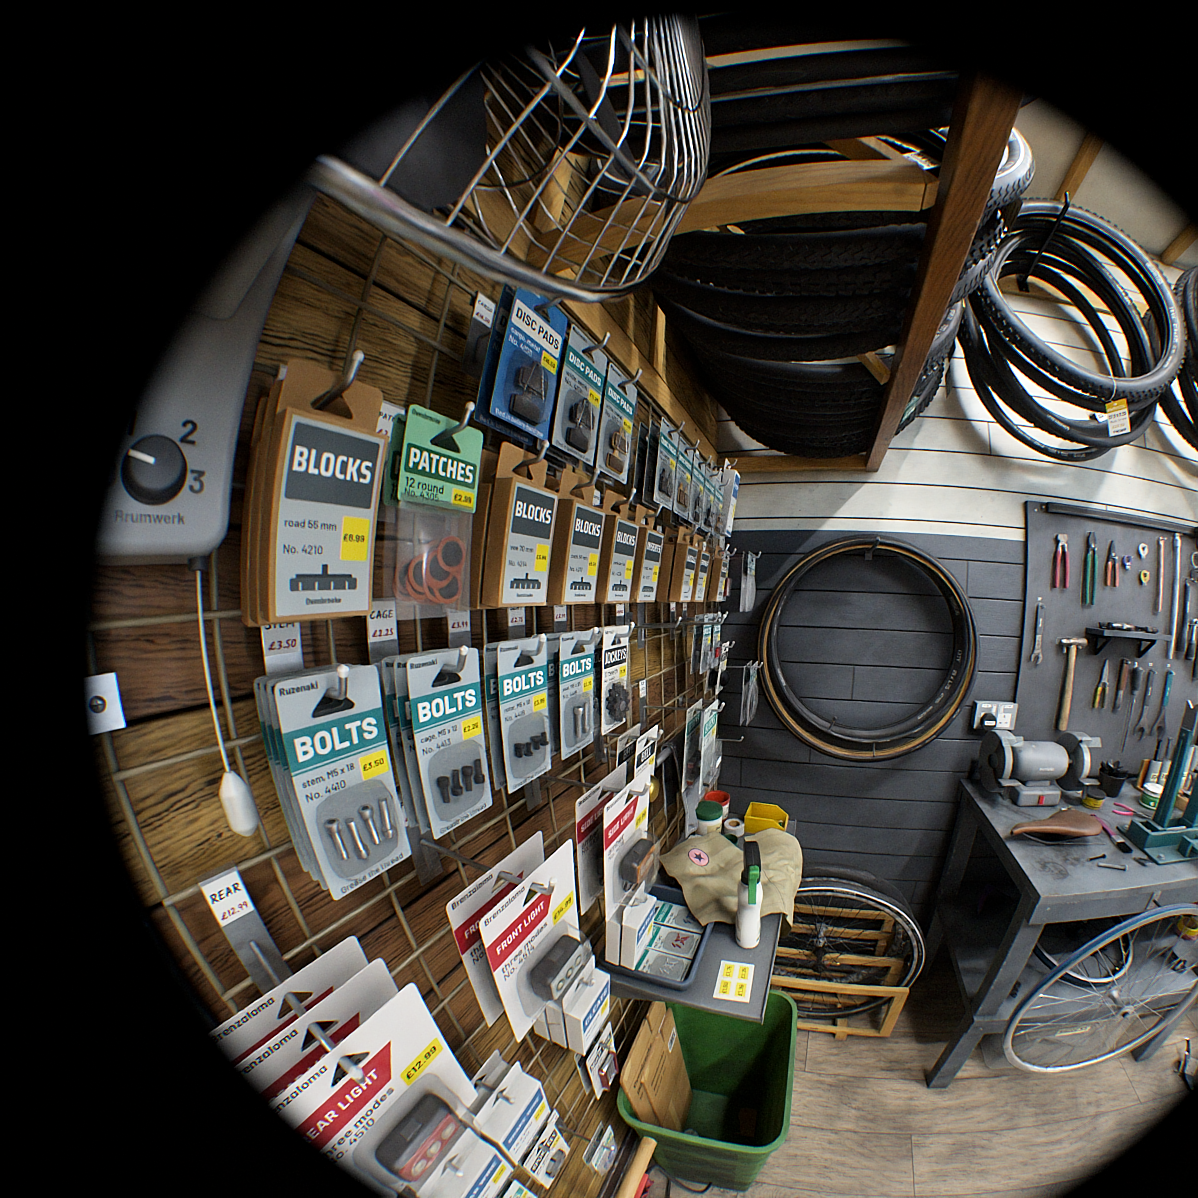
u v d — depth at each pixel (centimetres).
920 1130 59.9
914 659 114.4
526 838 43.3
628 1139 58.5
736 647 128.4
